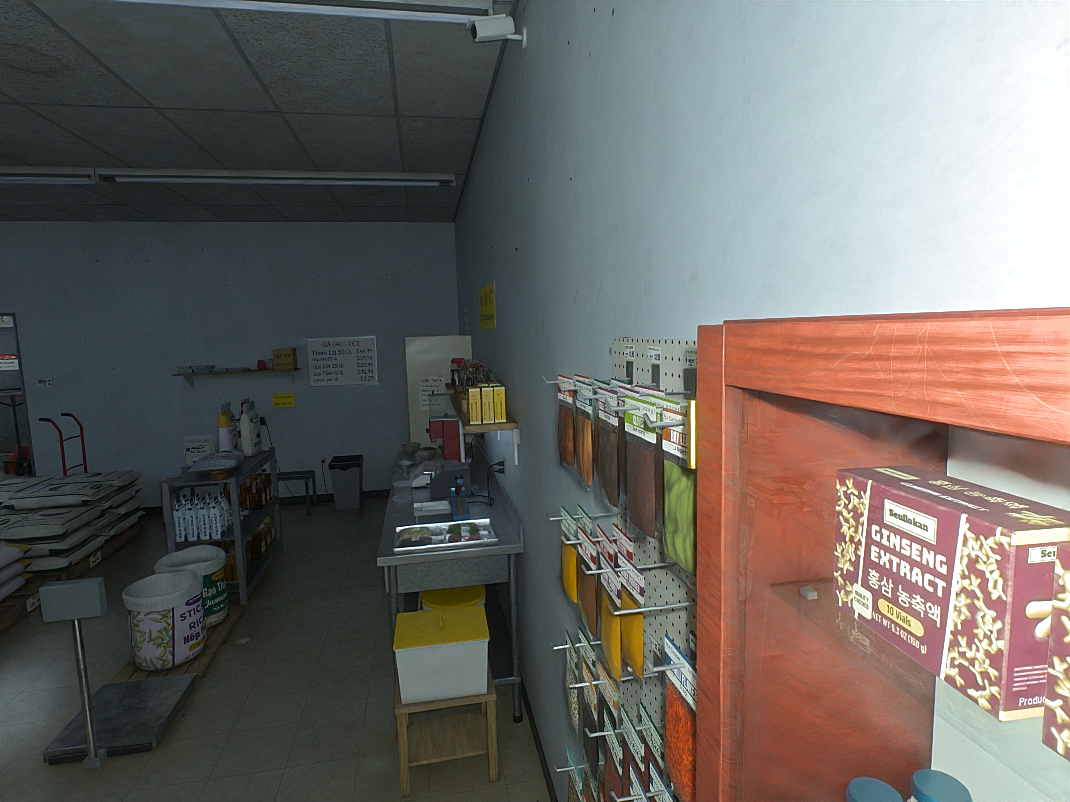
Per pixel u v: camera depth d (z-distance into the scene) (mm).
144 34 2335
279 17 2239
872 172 543
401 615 2584
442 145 3840
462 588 2954
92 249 5942
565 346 1744
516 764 2556
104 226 5939
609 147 1264
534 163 2054
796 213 655
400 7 2100
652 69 1021
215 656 3494
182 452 6302
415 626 2484
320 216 6012
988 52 429
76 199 5000
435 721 2644
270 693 3116
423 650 2346
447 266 6590
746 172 749
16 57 2490
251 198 5150
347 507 6308
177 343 6177
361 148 3846
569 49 1537
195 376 6243
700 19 846
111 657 3518
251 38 2391
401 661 2338
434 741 2515
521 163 2301
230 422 4731
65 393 6039
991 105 429
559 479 1916
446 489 3475
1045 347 192
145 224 6003
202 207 5442
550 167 1818
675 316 980
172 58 2541
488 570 2757
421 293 6571
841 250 588
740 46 748
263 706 3008
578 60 1461
